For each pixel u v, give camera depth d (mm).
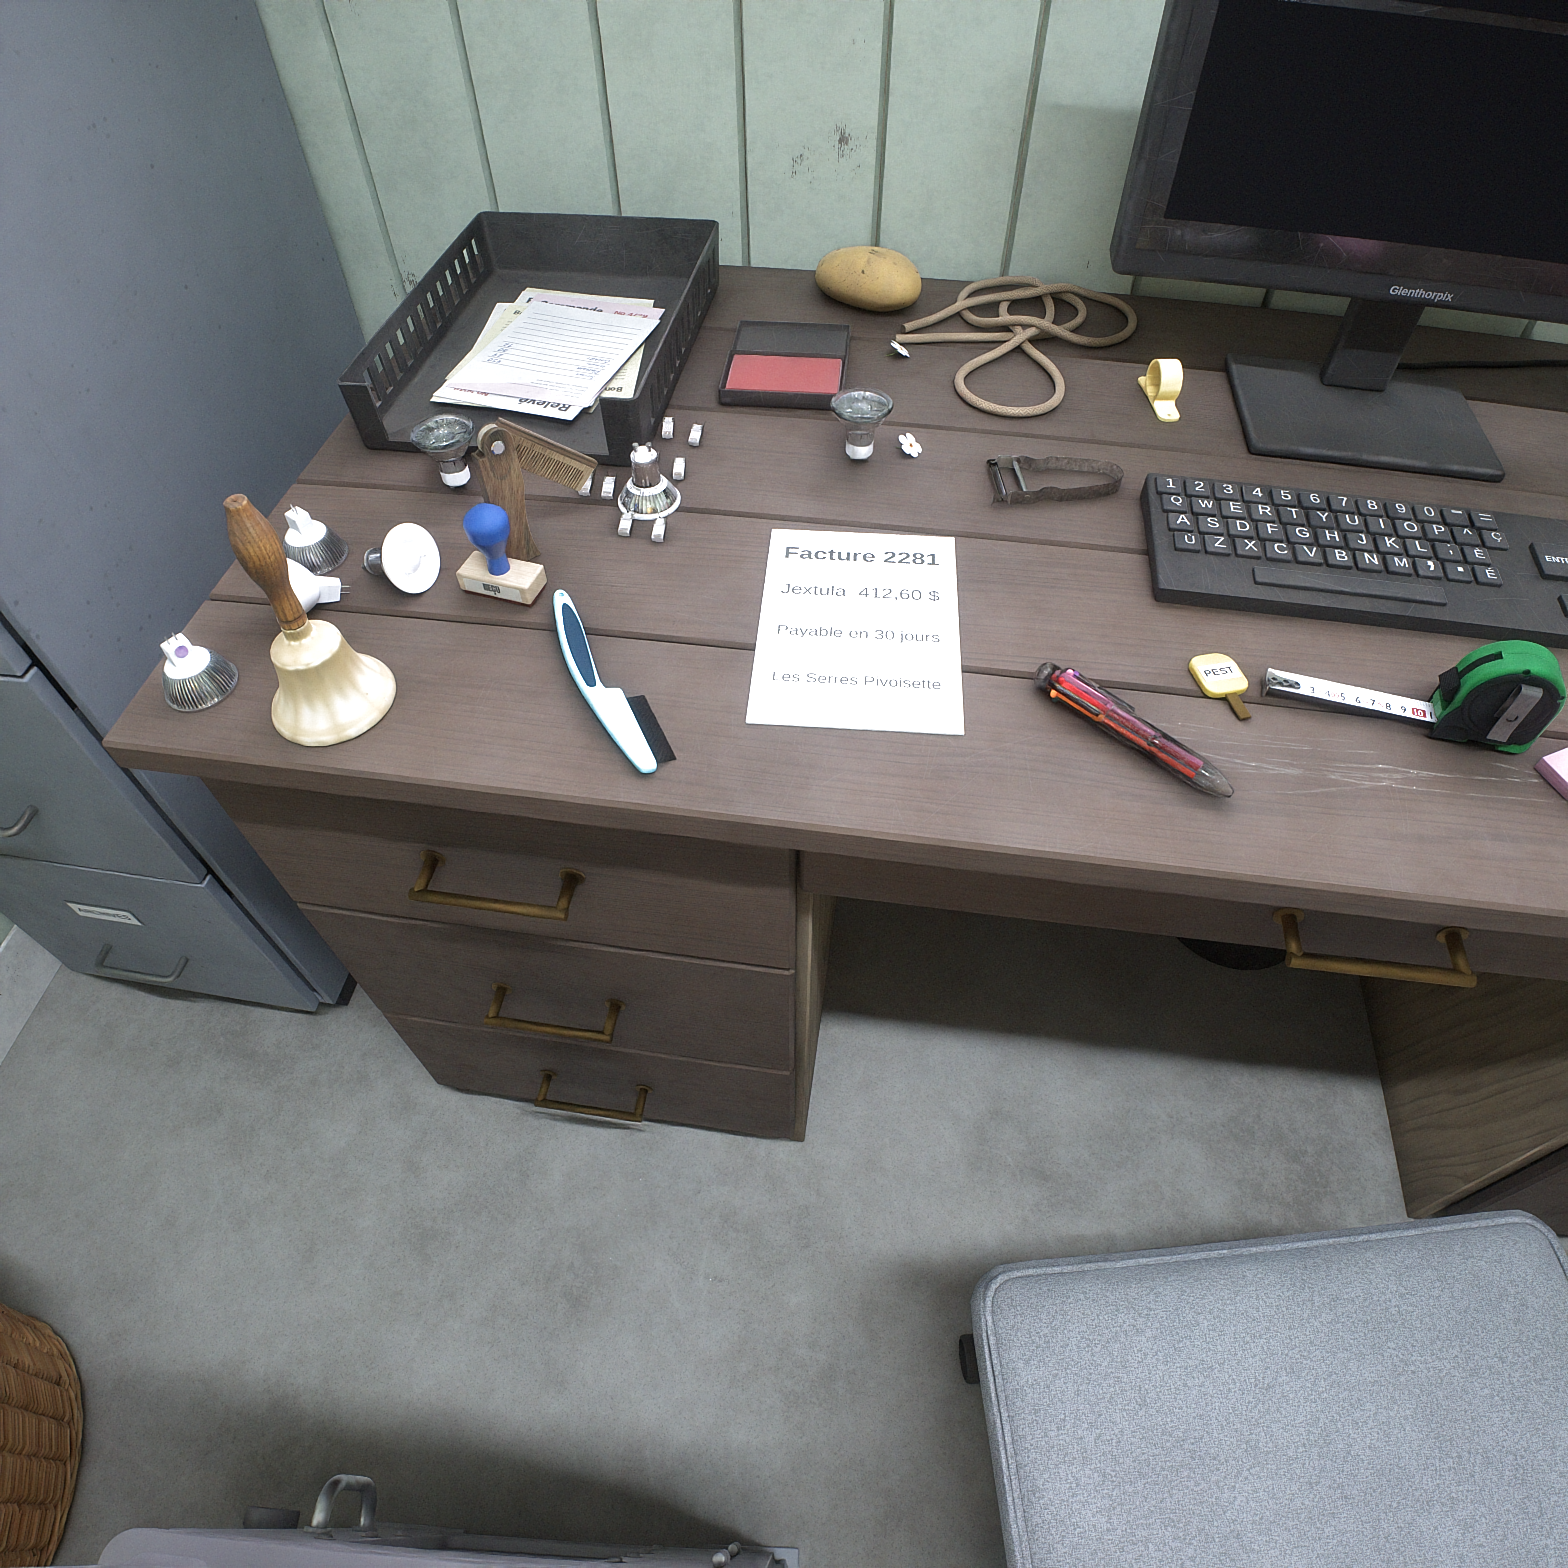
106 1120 1215
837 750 613
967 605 695
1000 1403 648
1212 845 568
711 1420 1021
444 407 852
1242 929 651
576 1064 1043
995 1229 1140
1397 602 678
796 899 725
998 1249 1127
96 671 807
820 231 1008
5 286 666
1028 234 979
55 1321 1068
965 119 903
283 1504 966
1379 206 699
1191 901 633
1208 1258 703
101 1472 977
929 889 667
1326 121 662
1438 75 626
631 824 603
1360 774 601
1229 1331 656
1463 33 604
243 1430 1007
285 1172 1179
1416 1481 607
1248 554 701
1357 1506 599
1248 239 735
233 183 885
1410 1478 608
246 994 1232
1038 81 870
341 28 906
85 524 774
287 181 962
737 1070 986
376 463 808
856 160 947
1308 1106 1225
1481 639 676
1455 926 612
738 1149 1200
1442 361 905
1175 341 930
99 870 1011
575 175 995
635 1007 898
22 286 680
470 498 776
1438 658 664
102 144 729
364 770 605
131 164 761
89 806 898
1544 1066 935
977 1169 1184
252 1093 1241
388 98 954
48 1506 909
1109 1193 1164
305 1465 989
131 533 826
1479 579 686
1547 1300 672
